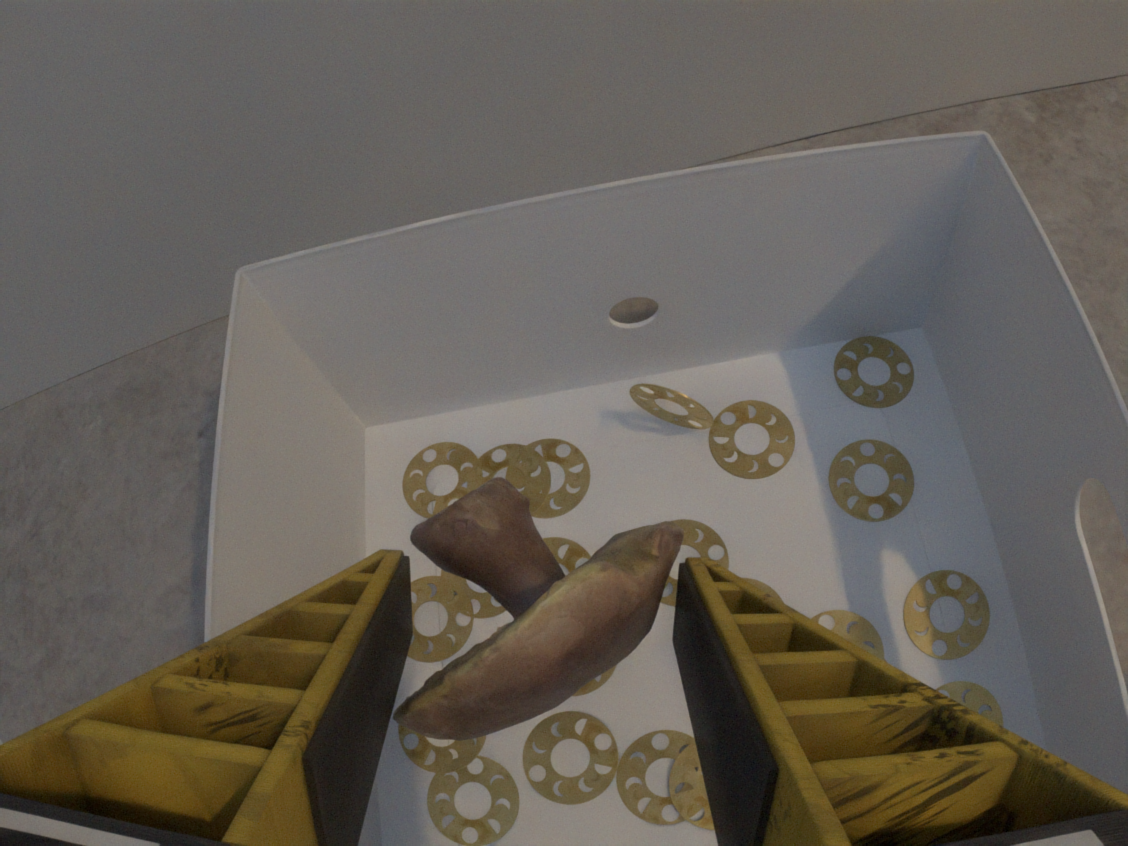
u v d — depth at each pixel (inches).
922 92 15.21
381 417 13.90
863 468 12.31
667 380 13.62
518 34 12.26
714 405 13.26
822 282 11.89
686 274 11.41
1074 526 8.74
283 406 10.90
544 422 13.63
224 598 8.34
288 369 11.28
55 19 9.39
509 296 11.40
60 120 10.88
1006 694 10.33
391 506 13.37
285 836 2.59
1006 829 2.83
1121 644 10.34
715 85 14.12
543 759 11.07
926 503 11.89
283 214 14.27
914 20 13.45
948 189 10.21
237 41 10.91
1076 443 8.47
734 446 12.82
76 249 13.29
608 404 13.59
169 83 11.11
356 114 12.82
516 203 9.82
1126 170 14.30
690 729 10.98
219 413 9.13
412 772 11.29
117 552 13.99
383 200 14.68
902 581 11.40
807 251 11.20
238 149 12.69
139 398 15.59
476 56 12.45
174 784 2.77
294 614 4.23
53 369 15.81
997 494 11.12
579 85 13.48
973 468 11.96
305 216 14.47
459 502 5.12
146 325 15.64
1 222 12.08
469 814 10.87
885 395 12.77
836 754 3.34
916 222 10.80
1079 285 13.26
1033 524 9.96
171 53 10.67
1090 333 7.77
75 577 13.89
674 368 13.61
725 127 15.11
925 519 11.78
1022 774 2.78
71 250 13.26
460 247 10.37
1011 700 10.27
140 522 14.20
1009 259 9.44
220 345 15.81
